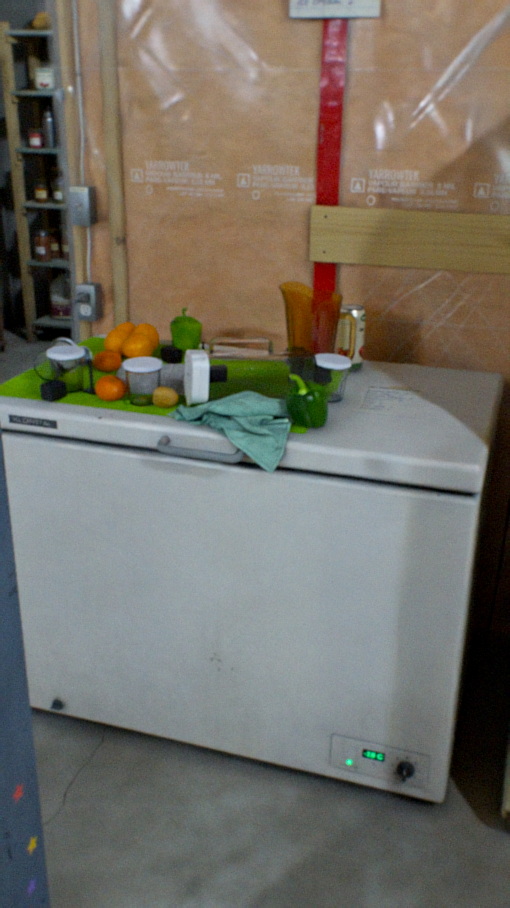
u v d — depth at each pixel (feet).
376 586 6.089
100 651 7.086
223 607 6.555
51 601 7.051
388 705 6.420
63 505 6.664
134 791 6.857
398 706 6.397
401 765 6.517
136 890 6.035
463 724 7.605
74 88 7.993
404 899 5.993
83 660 7.178
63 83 7.921
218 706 6.918
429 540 5.839
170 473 6.268
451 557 5.835
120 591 6.799
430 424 6.215
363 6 6.881
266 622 6.484
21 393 6.723
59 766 7.098
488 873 6.197
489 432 6.111
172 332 7.633
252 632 6.557
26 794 3.397
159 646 6.880
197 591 6.574
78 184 8.268
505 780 6.596
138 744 7.335
